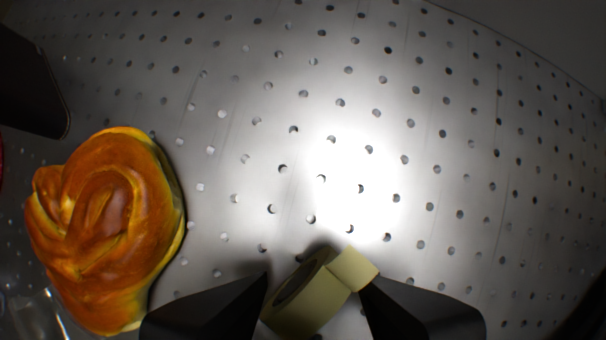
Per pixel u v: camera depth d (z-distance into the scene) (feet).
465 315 0.201
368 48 0.584
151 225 0.422
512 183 0.549
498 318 0.510
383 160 0.555
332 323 0.516
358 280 0.355
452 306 0.226
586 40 0.423
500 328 0.506
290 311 0.349
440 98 0.571
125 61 0.586
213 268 0.529
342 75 0.576
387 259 0.532
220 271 0.567
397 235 0.537
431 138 0.560
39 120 0.448
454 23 0.597
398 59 0.582
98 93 0.576
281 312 0.352
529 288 0.517
